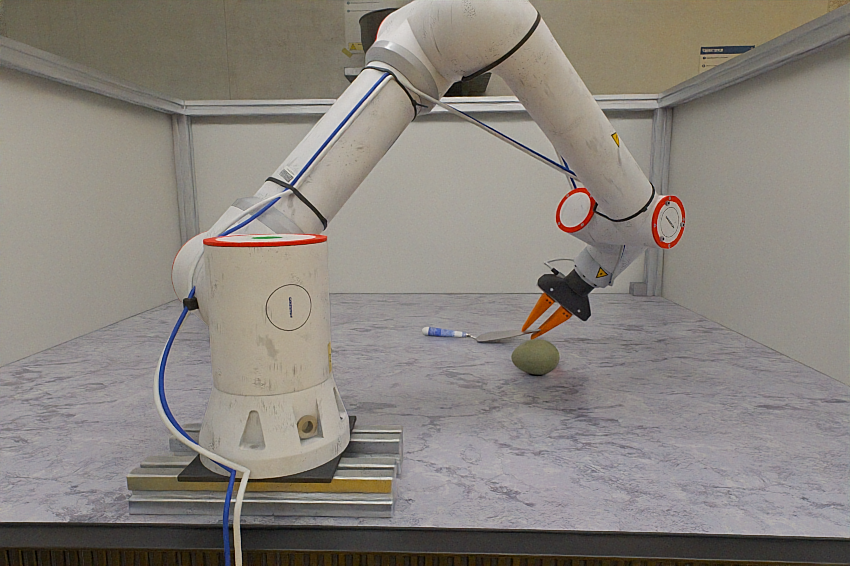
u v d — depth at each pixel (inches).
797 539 19.27
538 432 27.51
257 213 24.21
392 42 27.84
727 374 36.08
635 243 33.67
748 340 44.25
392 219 64.74
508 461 24.57
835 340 35.01
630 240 33.66
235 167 64.56
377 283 66.01
